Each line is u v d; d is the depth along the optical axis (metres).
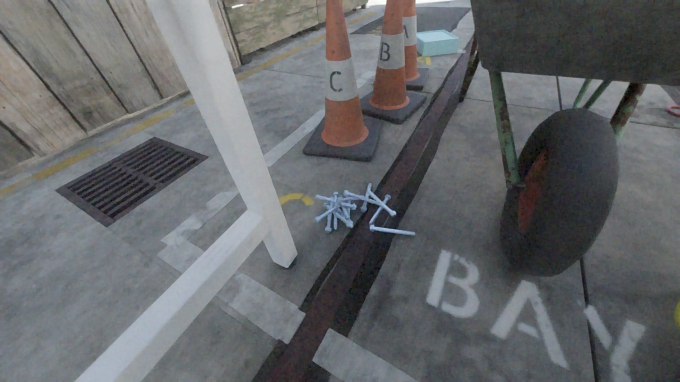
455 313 0.549
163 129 1.265
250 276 0.648
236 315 0.579
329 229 0.721
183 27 0.284
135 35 1.248
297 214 0.791
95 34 1.126
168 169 1.019
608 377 0.455
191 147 1.123
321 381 0.478
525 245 0.471
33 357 0.544
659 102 1.128
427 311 0.558
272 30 2.092
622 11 0.430
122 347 0.343
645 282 0.571
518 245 0.496
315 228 0.746
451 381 0.466
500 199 0.779
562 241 0.411
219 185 0.919
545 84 1.339
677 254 0.613
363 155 0.950
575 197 0.393
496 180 0.841
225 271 0.442
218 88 0.340
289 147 1.066
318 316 0.562
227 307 0.594
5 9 0.909
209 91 0.332
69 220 0.841
